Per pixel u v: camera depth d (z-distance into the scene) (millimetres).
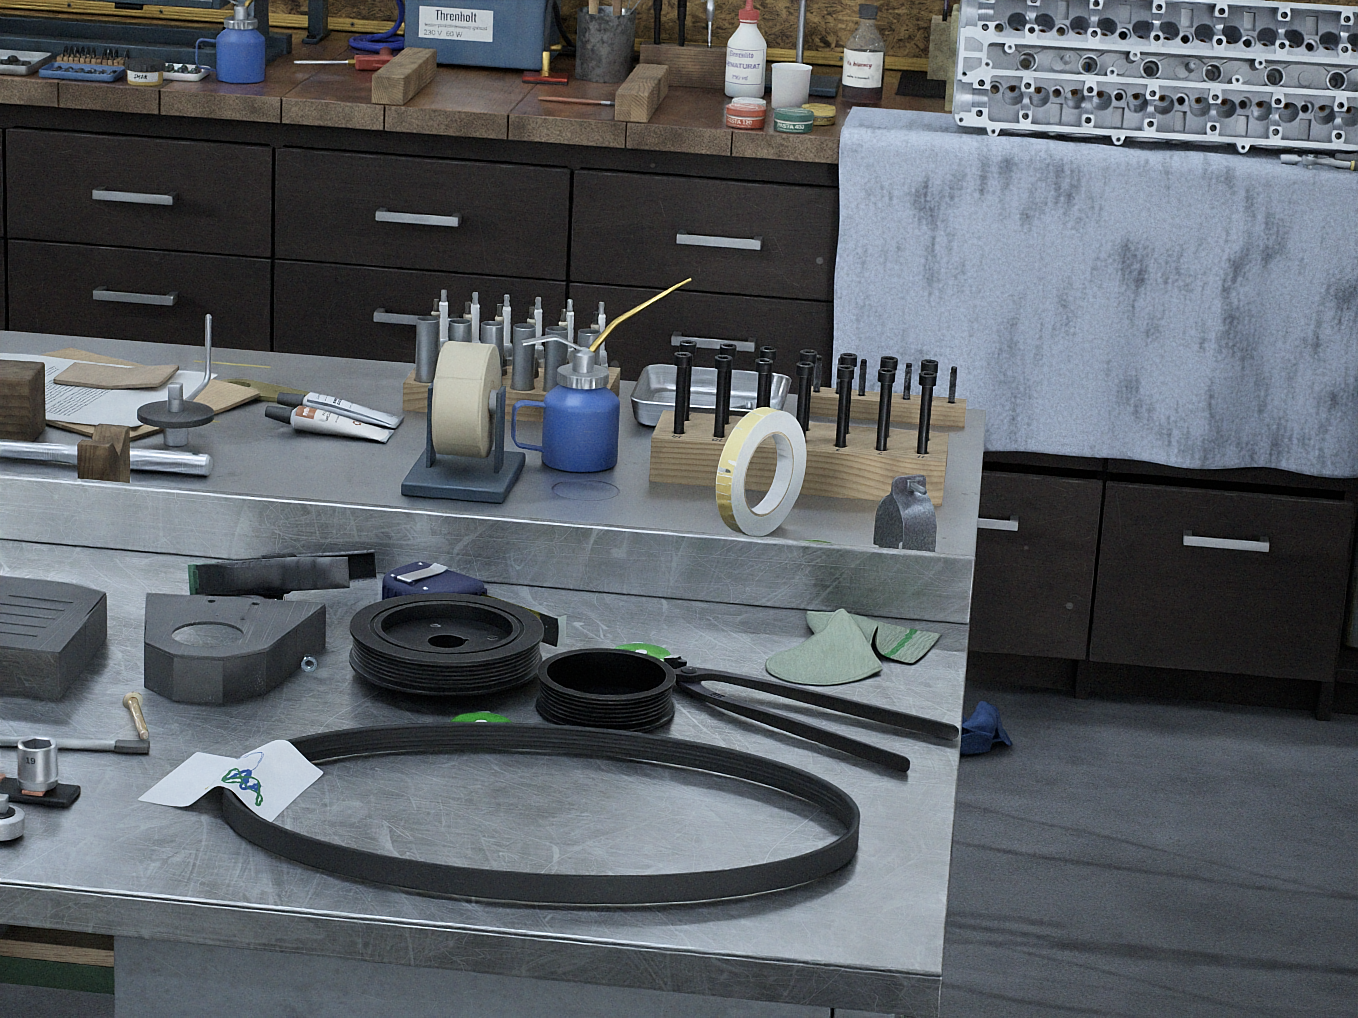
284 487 2921
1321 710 4783
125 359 3317
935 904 2091
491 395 2933
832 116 4637
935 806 2251
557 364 3159
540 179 4651
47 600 2455
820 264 4640
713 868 2128
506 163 5128
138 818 2159
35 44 4832
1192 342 4561
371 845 2136
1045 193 4525
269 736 2313
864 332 4616
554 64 5020
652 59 4873
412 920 2028
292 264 4739
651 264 4672
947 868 2148
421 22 4901
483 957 2029
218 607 2459
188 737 2303
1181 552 4660
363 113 4618
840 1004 2009
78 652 2401
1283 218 4494
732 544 2628
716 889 2076
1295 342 4551
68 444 2950
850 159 4541
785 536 2858
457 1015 2080
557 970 2026
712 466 2985
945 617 2625
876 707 2396
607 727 2348
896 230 4569
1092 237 4535
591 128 4584
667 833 2181
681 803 2232
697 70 4869
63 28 5005
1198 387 4574
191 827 2149
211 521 2678
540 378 3219
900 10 5094
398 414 3171
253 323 4776
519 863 2120
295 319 4766
